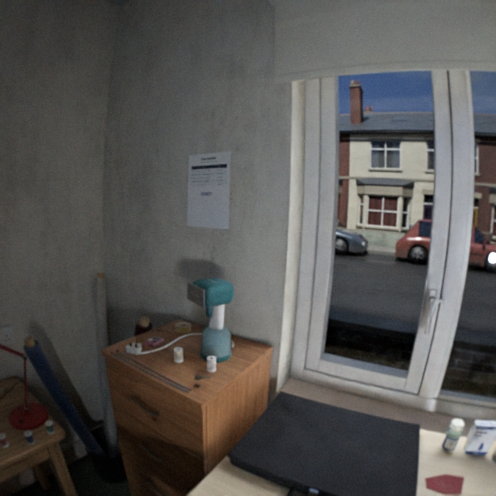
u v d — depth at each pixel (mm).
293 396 936
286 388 1123
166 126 1278
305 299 1143
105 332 1530
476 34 585
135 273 1488
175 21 1199
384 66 753
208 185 1179
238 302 1158
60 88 1267
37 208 1276
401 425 740
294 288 1123
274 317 1078
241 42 1029
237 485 605
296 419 815
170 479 874
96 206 1567
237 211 1119
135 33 1357
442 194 846
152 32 1286
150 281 1429
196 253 1248
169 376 839
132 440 965
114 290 1613
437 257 874
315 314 1137
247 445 707
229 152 1110
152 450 901
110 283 1629
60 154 1340
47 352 1361
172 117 1254
